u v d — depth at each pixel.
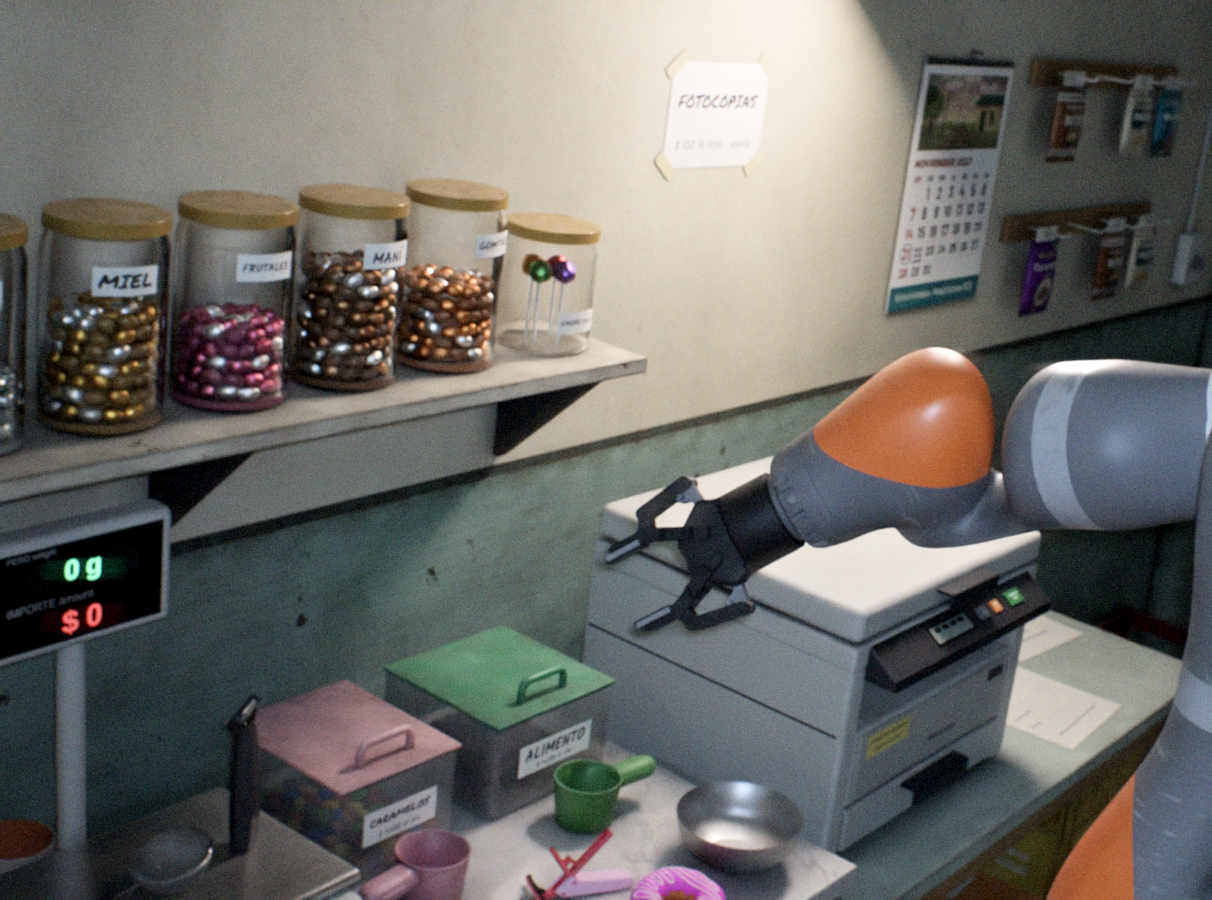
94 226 1.413
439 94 1.891
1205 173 3.917
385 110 1.830
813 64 2.488
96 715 1.712
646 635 2.214
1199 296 4.100
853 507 1.424
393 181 1.869
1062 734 2.615
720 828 1.972
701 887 1.812
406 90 1.848
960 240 2.998
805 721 2.090
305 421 1.606
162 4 1.559
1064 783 2.484
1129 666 2.917
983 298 3.148
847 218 2.681
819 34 2.479
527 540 2.234
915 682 2.089
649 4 2.148
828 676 2.061
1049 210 3.281
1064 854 3.420
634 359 2.011
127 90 1.553
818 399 2.755
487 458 2.125
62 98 1.498
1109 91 3.363
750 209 2.455
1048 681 2.799
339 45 1.752
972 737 2.393
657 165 2.251
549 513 2.257
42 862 1.516
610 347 2.045
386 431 1.964
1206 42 3.713
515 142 2.014
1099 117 3.356
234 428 1.553
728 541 1.474
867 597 2.067
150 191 1.606
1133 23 3.371
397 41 1.817
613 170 2.179
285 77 1.705
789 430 2.706
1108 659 2.931
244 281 1.553
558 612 2.331
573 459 2.269
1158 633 4.177
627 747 2.262
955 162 2.908
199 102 1.625
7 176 1.472
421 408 1.731
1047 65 3.085
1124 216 3.562
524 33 1.976
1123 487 1.266
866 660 2.059
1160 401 1.270
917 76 2.740
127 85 1.552
